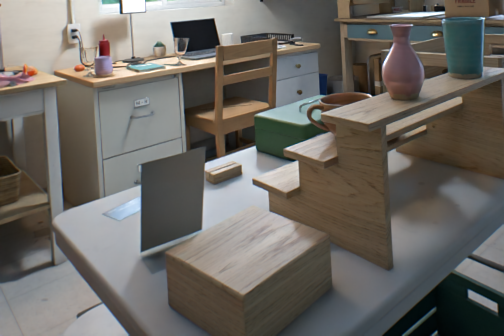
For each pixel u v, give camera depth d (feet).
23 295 5.903
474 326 4.482
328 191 2.302
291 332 1.716
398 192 2.832
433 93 2.439
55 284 6.098
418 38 10.239
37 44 8.625
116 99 7.562
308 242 1.903
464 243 2.310
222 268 1.755
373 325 1.808
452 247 2.234
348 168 2.195
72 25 8.966
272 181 2.539
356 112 2.148
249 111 8.734
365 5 14.540
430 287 2.110
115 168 7.525
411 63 2.304
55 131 6.573
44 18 8.716
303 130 3.344
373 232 2.103
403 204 2.673
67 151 8.485
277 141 3.531
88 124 7.553
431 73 4.516
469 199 2.690
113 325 3.445
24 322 5.397
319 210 2.357
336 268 2.095
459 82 2.673
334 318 1.777
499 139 2.936
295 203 2.492
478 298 5.381
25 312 5.573
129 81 7.654
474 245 2.408
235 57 8.302
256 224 2.075
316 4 13.758
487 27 9.077
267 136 3.609
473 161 3.074
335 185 2.264
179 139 8.323
